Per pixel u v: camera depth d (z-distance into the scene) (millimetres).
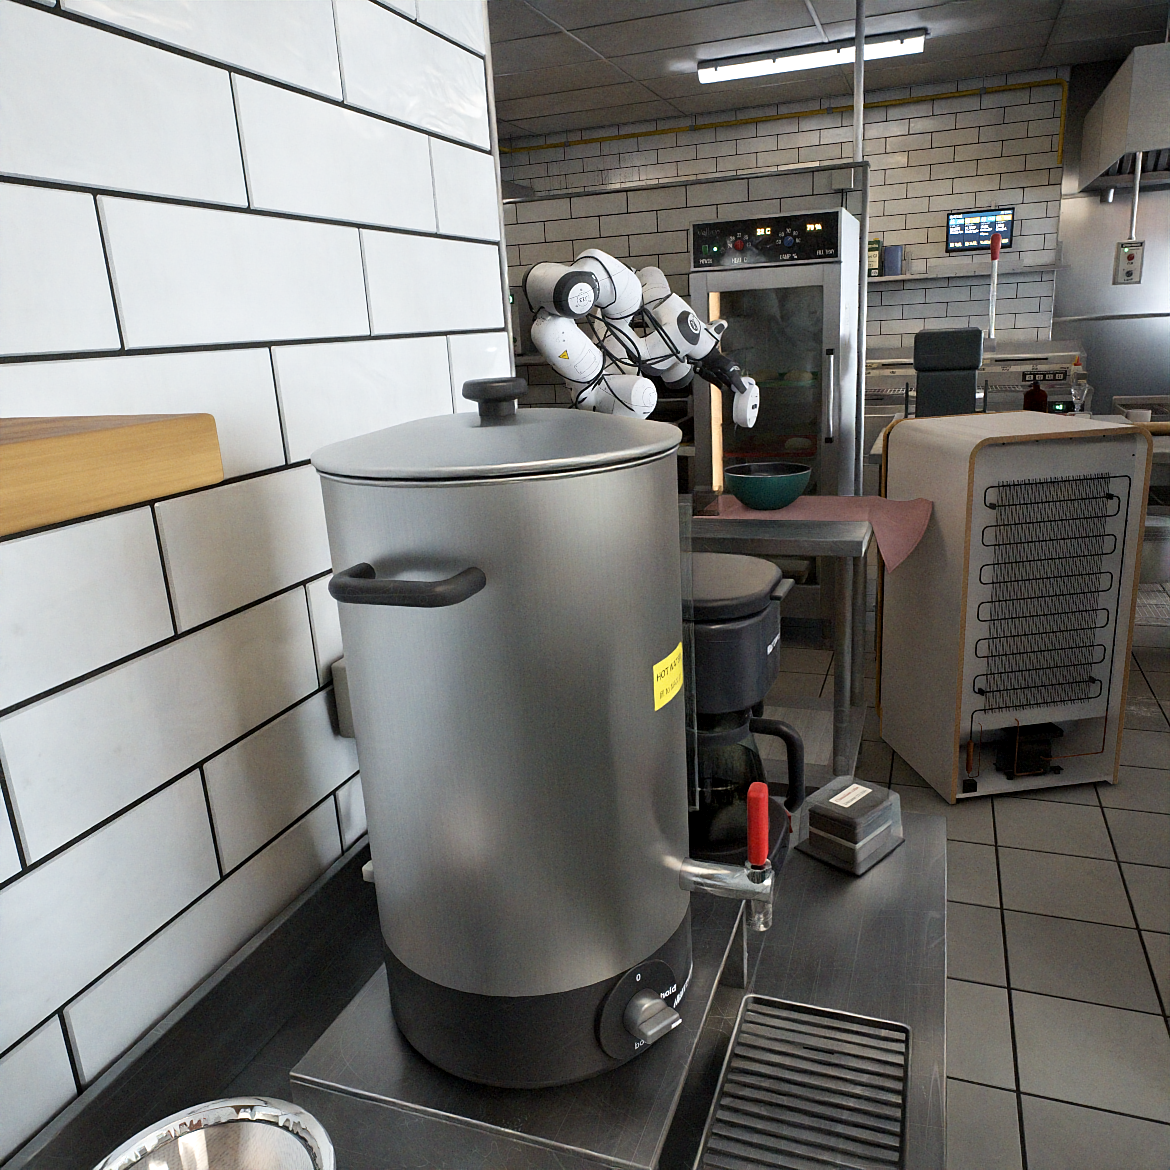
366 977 856
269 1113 495
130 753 657
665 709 597
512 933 577
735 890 629
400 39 935
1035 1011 1997
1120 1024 1949
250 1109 498
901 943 862
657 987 629
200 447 364
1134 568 2702
